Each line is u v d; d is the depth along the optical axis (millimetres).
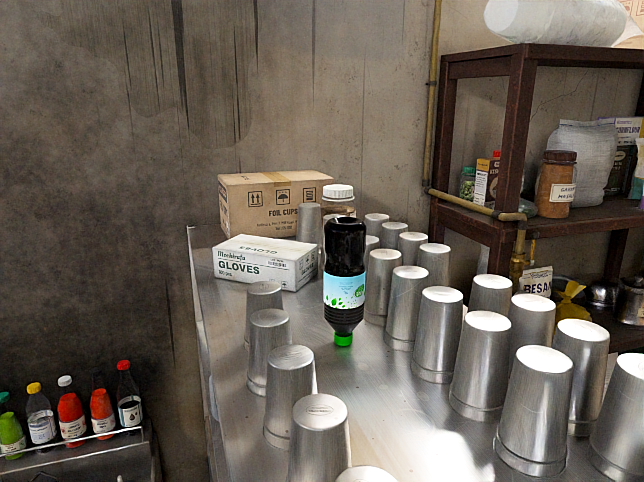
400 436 533
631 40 1490
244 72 1331
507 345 541
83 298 1368
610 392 474
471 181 1560
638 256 2110
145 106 1274
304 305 866
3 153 1199
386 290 776
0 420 1314
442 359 623
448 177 1599
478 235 1419
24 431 1371
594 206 1576
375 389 619
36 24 1144
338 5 1364
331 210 1214
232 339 744
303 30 1353
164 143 1318
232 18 1280
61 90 1200
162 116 1296
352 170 1530
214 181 1394
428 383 632
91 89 1222
